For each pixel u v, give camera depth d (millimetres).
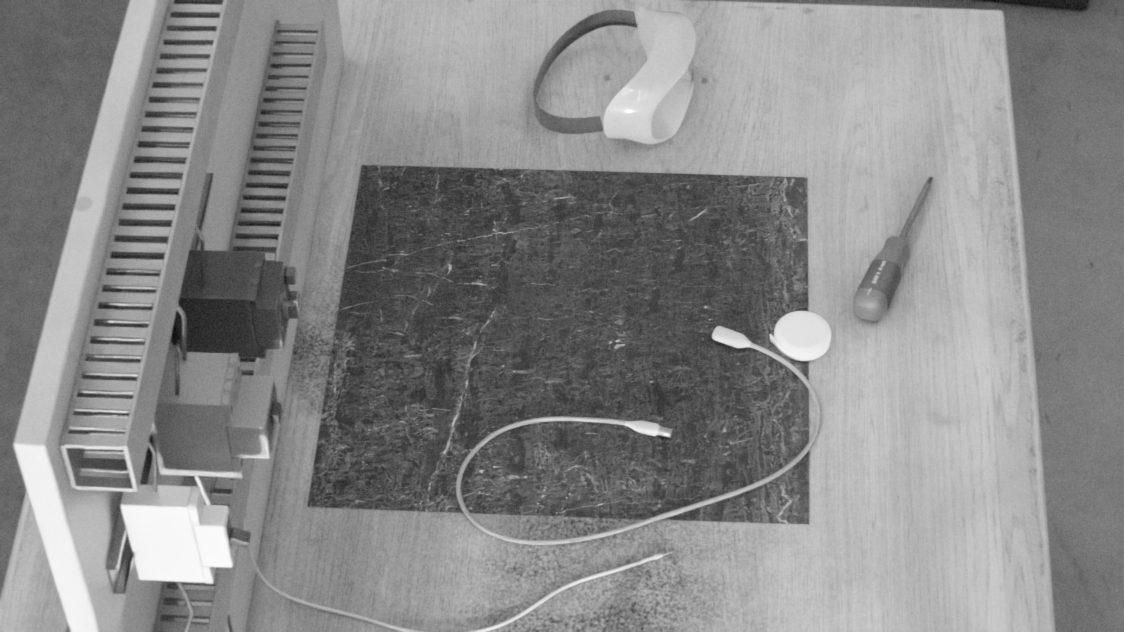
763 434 2203
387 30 2566
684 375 2250
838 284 2320
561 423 2216
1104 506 3234
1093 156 3661
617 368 2257
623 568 2109
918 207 2369
